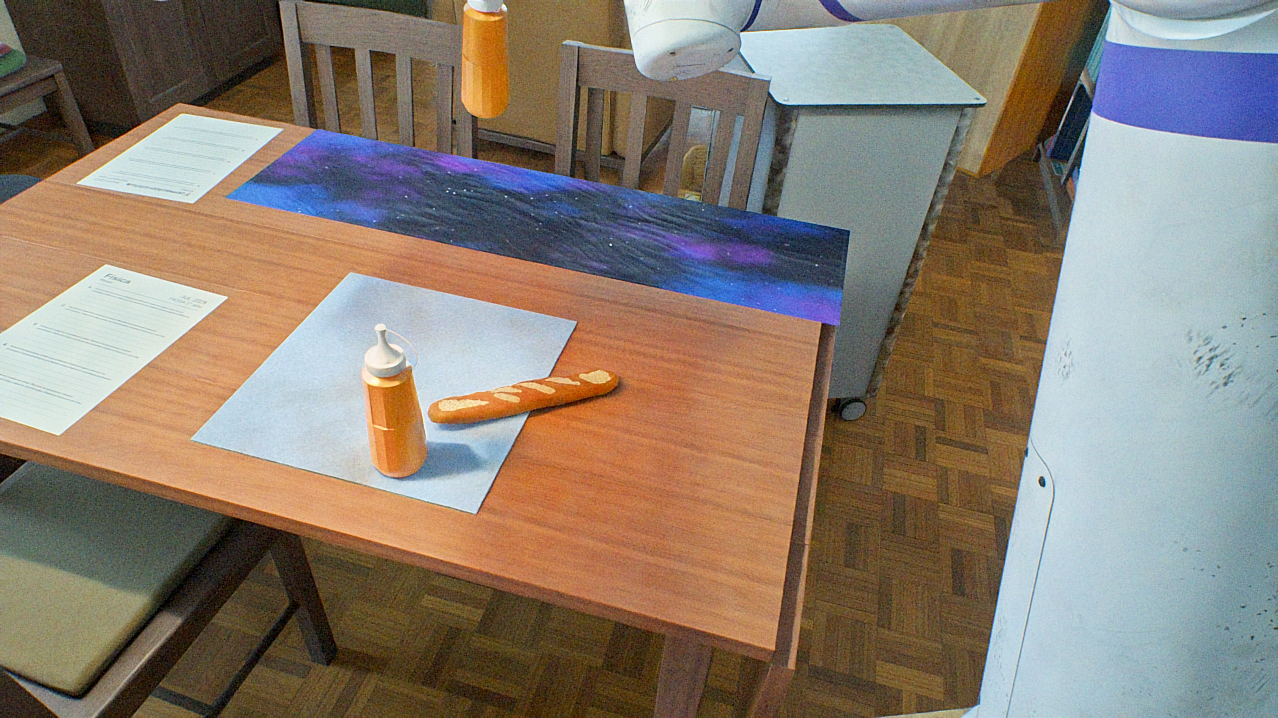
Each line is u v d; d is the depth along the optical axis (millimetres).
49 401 1013
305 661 1582
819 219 1760
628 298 1258
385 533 898
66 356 1076
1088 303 336
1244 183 276
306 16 1686
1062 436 360
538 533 911
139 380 1052
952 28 2672
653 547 907
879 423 2197
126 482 947
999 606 435
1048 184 3281
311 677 1558
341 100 3493
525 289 1258
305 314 1176
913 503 1991
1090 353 338
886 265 1873
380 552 900
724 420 1068
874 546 1884
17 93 2405
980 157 2777
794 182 1691
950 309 2622
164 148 1515
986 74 2653
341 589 1706
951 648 1697
